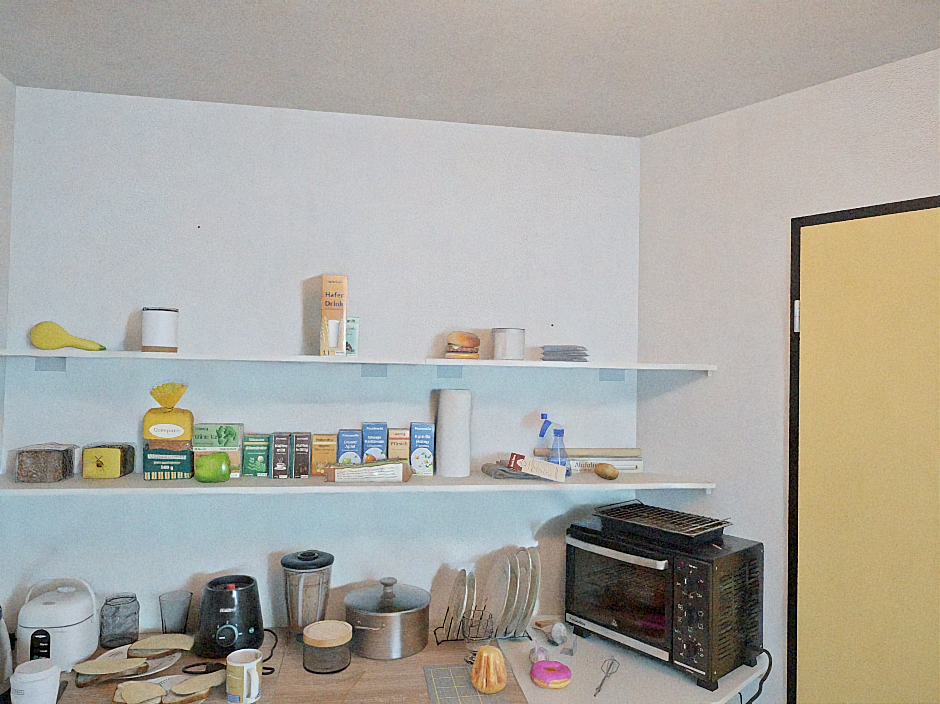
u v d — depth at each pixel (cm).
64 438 187.4
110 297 190.2
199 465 174.5
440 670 169.4
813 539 170.4
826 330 169.6
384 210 203.8
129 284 191.1
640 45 156.2
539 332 211.3
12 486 166.2
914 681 152.4
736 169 192.2
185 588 192.0
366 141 203.3
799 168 178.4
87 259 189.4
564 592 210.9
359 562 200.4
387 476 182.0
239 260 196.4
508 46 158.0
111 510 189.1
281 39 156.9
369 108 198.1
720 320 194.6
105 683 159.4
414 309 204.8
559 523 211.1
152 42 159.7
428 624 185.0
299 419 198.3
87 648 168.7
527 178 211.6
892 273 158.5
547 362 186.0
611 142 216.6
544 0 137.9
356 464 183.7
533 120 205.0
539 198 212.2
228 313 195.5
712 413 195.6
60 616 163.1
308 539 198.1
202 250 194.7
